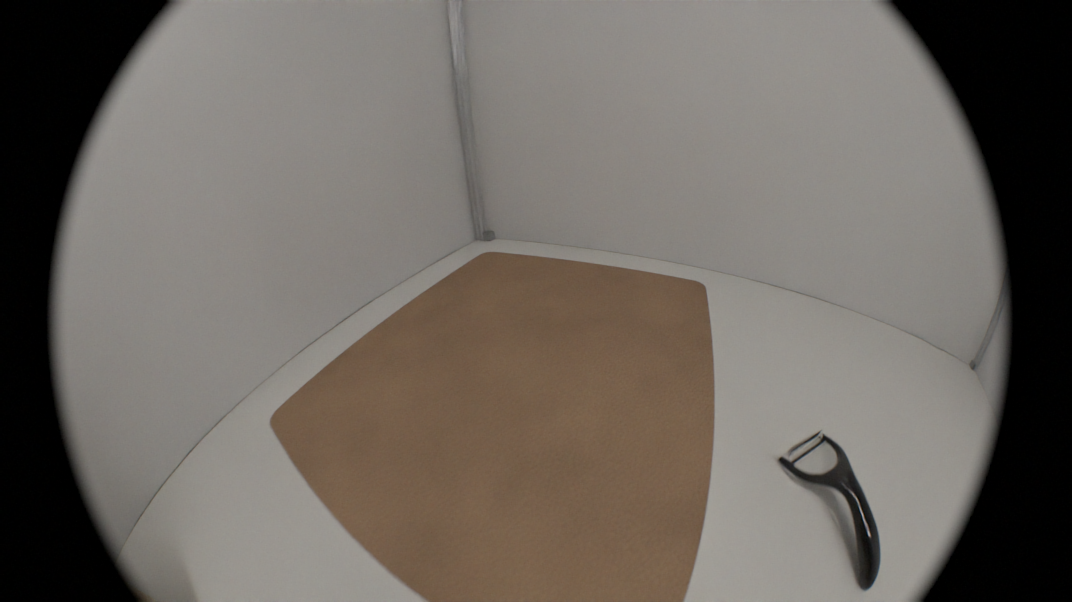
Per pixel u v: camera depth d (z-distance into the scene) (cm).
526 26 29.7
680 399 20.2
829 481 9.2
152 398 9.6
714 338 26.2
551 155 42.8
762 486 12.7
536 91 36.9
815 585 5.0
